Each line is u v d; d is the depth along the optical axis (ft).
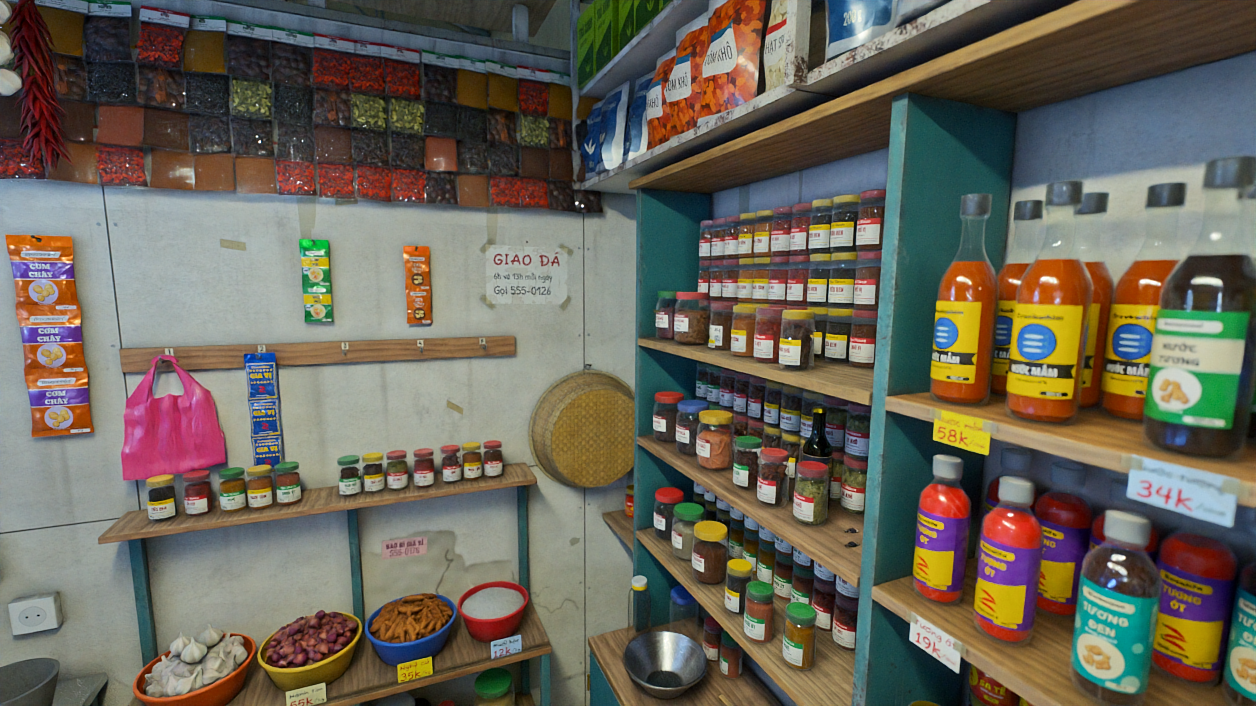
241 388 4.895
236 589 5.076
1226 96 1.994
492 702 5.462
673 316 4.736
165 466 4.580
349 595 5.469
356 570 5.350
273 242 4.852
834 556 2.901
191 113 4.447
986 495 2.677
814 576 3.803
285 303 4.945
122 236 4.446
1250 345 1.551
